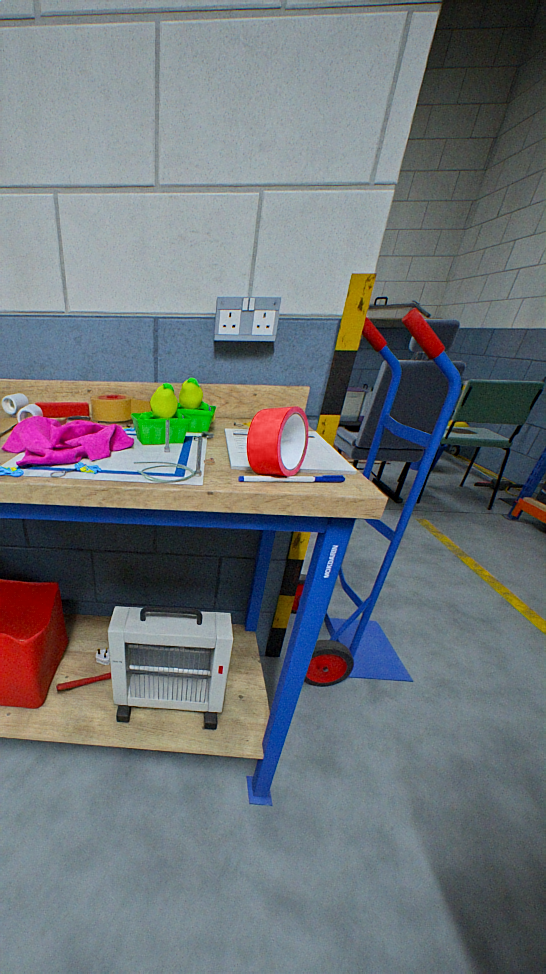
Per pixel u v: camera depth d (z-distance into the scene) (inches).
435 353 34.80
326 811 41.72
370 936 33.17
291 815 41.33
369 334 44.96
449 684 56.88
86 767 45.57
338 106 29.34
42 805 41.91
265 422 22.42
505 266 142.64
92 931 33.24
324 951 32.34
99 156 31.89
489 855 38.39
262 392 39.34
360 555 89.03
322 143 30.46
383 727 50.61
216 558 52.09
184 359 39.45
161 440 31.09
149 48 28.56
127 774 44.91
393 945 32.70
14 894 35.33
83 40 28.61
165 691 42.04
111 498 23.62
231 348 38.58
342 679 54.75
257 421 22.80
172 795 42.96
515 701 54.41
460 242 167.65
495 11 134.59
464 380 160.89
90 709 43.05
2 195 33.74
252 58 28.42
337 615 70.29
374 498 22.26
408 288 177.61
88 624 55.29
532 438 127.05
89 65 29.25
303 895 35.51
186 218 33.56
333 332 37.15
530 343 129.88
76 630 54.17
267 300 34.88
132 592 56.38
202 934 33.15
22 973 31.04
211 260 34.98
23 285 37.15
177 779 44.48
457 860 38.00
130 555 52.92
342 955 32.14
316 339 37.58
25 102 30.58
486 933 33.42
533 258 130.58
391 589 77.52
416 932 33.42
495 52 139.35
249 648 51.53
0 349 40.38
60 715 42.34
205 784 44.03
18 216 34.40
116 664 38.62
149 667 41.46
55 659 47.33
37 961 31.63
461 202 160.94
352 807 42.10
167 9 27.56
